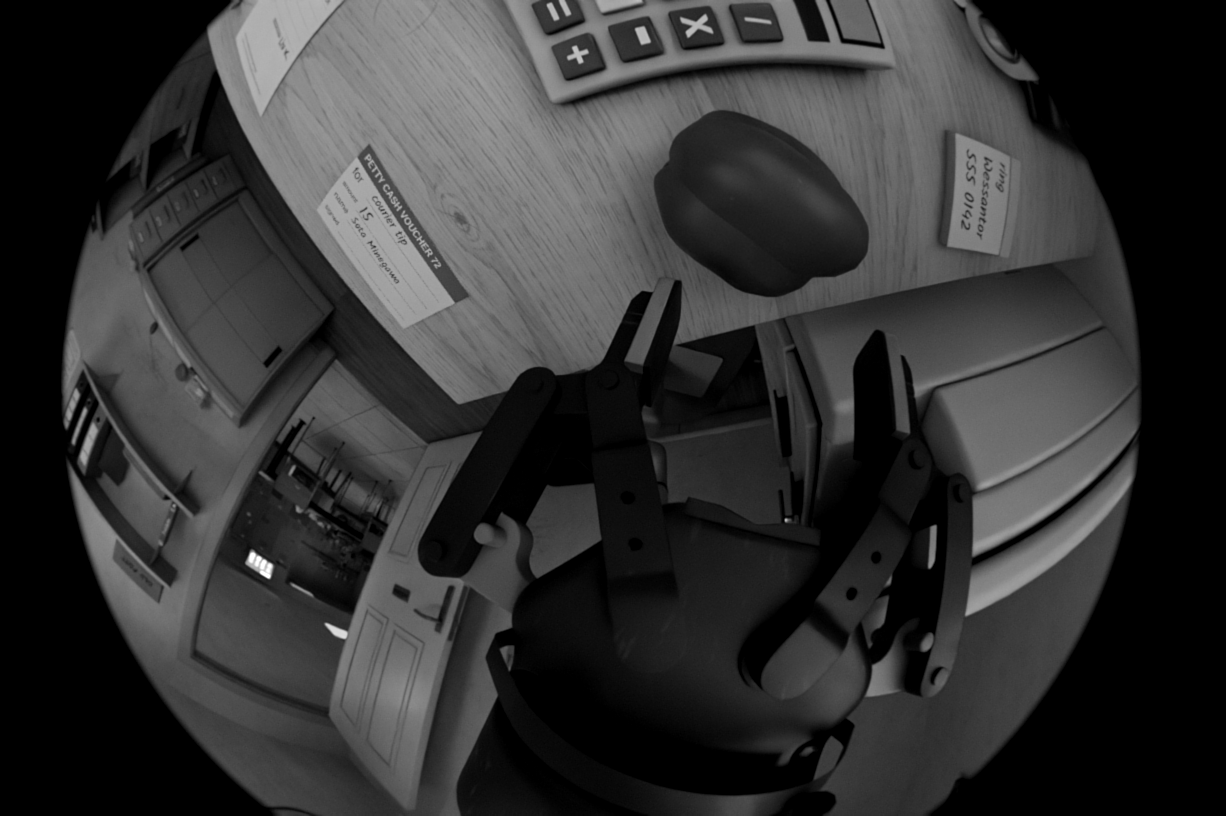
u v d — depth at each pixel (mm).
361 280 227
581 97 116
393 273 217
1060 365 64
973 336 136
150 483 326
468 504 69
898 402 65
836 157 114
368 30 74
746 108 111
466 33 91
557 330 239
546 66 100
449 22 83
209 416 791
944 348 149
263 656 1027
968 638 232
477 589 65
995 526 72
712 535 59
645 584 50
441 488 1609
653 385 95
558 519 1379
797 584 50
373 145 141
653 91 114
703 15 67
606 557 55
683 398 905
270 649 1226
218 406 827
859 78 75
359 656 979
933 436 145
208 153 479
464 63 105
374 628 1084
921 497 54
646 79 110
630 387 79
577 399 85
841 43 55
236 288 780
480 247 196
